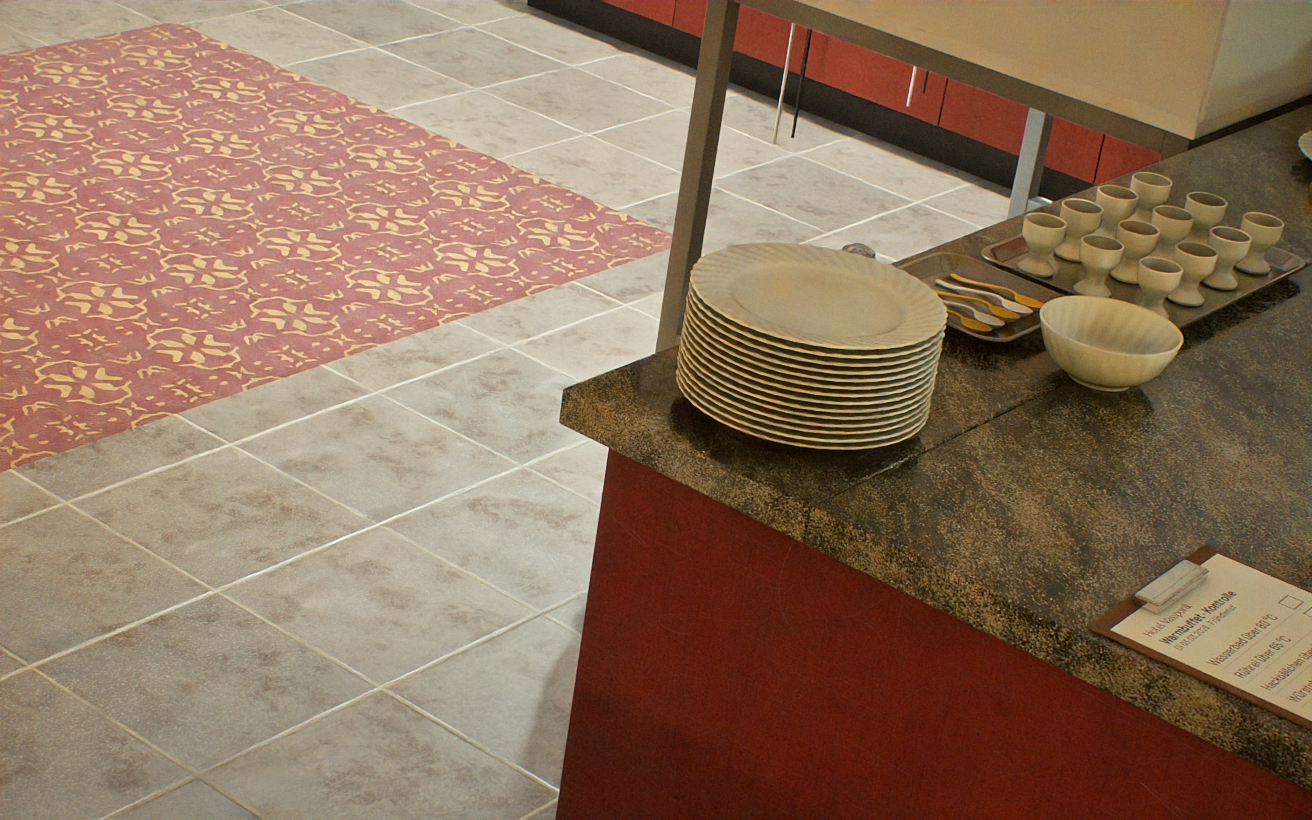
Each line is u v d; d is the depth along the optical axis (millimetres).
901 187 5713
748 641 2469
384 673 3606
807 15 3928
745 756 2510
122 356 4400
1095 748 2247
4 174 5061
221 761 3358
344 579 3825
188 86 5663
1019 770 2306
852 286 2548
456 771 3412
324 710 3501
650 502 2502
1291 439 2637
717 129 4127
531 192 5370
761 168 5698
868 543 2320
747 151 5787
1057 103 3700
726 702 2507
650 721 2579
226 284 4732
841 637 2395
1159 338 2723
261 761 3371
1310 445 2630
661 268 5093
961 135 5844
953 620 2308
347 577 3832
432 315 4734
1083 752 2257
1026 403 2628
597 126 5799
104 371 4339
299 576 3815
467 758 3444
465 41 6221
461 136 5617
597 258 5093
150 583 3738
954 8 3746
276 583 3787
